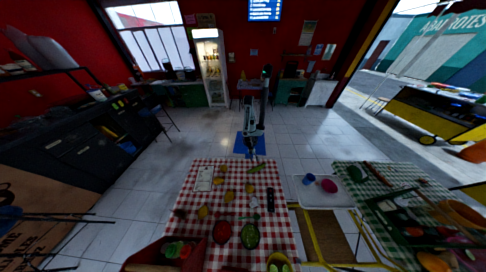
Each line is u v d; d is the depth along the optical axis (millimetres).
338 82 2693
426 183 732
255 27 2258
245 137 731
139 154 1877
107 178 1380
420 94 2335
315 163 1711
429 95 2211
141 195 1360
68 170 1050
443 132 1755
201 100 3051
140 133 1882
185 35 2450
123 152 1583
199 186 765
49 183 927
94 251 953
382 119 2689
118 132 1670
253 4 1933
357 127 2430
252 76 3013
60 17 1681
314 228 683
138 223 1132
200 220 611
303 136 2215
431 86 2044
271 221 604
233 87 3269
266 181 791
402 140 2072
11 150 761
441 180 1419
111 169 1426
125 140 1833
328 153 1860
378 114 2890
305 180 707
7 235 737
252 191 696
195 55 2681
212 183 784
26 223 814
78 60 1933
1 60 1279
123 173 1604
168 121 2730
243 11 2087
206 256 497
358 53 2176
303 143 2061
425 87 2070
